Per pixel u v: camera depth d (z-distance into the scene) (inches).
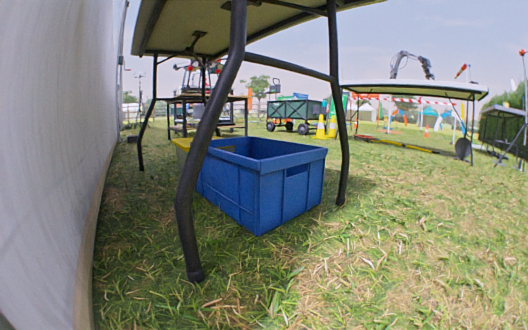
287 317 9.65
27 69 3.68
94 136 22.12
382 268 12.91
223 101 11.30
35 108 5.00
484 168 38.98
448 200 23.16
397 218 20.43
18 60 2.81
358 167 44.44
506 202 17.28
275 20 26.64
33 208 4.28
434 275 10.44
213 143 30.02
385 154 58.03
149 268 11.87
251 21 27.11
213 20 26.05
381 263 13.51
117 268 11.95
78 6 8.07
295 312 10.00
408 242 15.55
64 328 2.98
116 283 9.96
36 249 3.67
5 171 2.63
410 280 10.84
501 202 17.12
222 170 21.81
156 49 35.99
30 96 4.37
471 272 8.83
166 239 17.08
